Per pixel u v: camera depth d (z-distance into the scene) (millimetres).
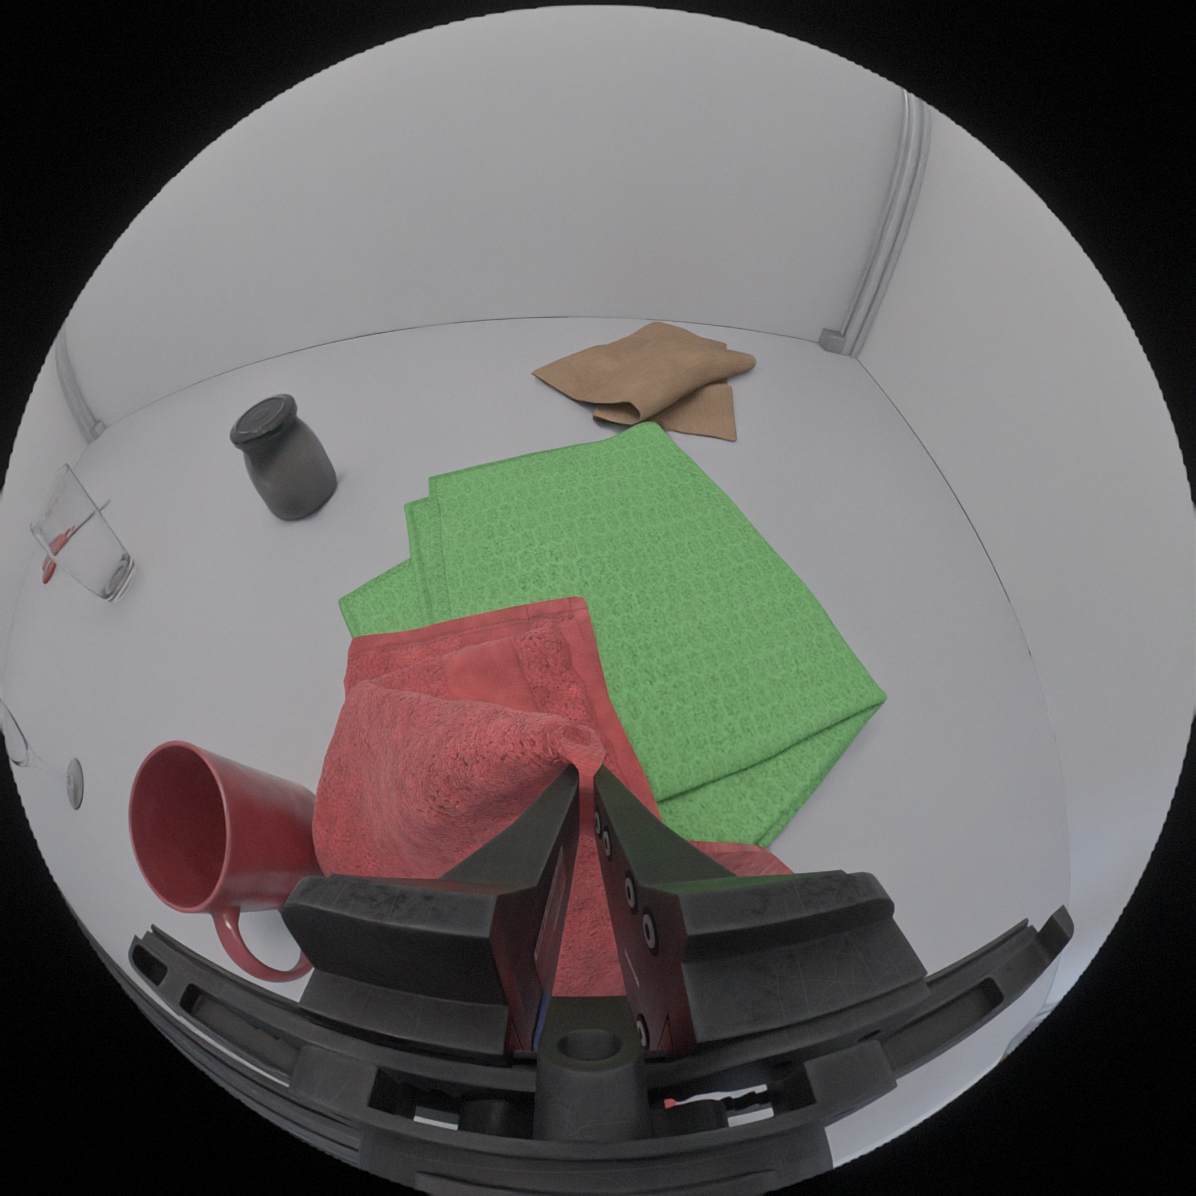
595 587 246
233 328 420
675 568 259
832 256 412
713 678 219
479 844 147
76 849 143
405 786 143
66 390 292
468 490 295
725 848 135
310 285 407
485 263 434
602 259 442
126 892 150
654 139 299
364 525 322
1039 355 220
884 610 303
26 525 267
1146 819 95
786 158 300
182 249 264
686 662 225
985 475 335
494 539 262
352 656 217
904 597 311
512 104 249
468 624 227
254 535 315
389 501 335
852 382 481
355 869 174
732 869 151
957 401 354
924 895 198
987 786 232
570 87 234
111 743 208
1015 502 299
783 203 357
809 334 526
